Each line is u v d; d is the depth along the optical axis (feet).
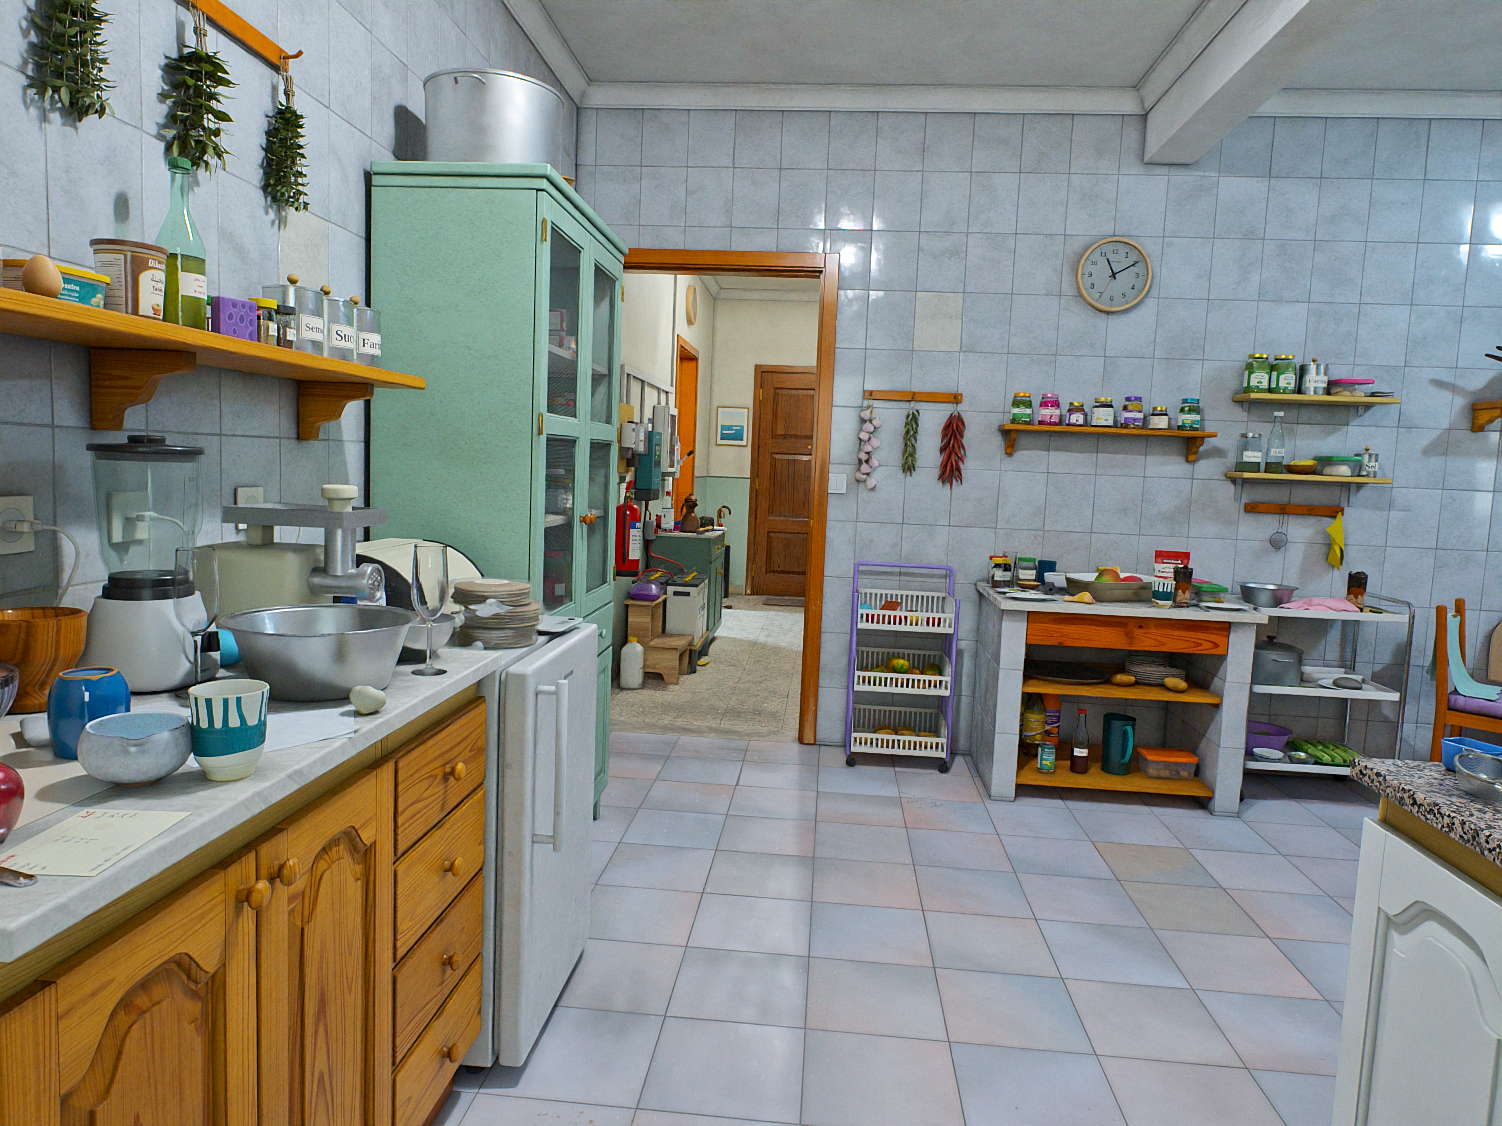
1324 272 13.093
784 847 10.419
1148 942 8.627
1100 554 13.693
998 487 13.732
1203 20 10.745
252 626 4.939
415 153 8.682
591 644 7.559
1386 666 13.495
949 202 13.430
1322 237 13.055
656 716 15.493
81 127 4.899
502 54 10.701
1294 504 13.403
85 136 4.927
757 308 29.287
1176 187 13.157
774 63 12.610
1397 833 4.237
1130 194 13.216
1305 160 12.985
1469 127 12.774
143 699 4.539
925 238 13.502
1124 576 13.003
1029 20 11.114
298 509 5.940
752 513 29.828
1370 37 11.176
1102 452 13.562
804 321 29.202
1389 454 13.236
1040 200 13.324
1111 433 13.119
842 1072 6.592
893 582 13.982
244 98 6.200
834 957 8.131
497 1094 6.219
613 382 10.426
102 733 3.493
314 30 6.962
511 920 6.181
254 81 6.294
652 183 13.757
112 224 5.138
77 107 4.802
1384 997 4.257
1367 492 13.305
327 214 7.260
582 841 7.589
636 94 13.558
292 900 3.844
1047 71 12.497
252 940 3.581
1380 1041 4.267
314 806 4.019
